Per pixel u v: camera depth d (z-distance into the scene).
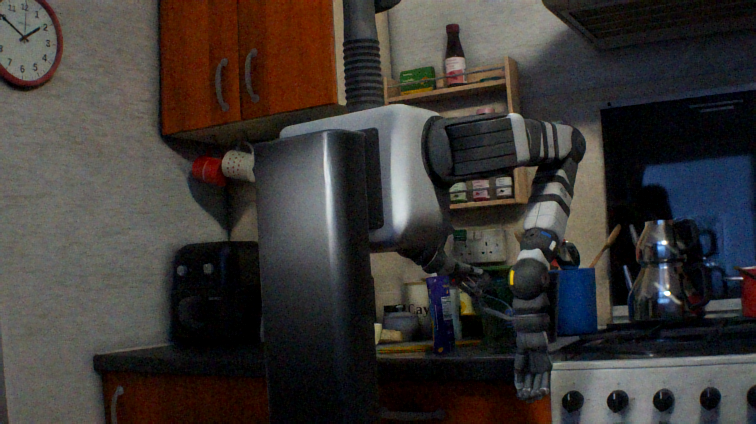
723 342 1.357
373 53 1.408
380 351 1.785
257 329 2.270
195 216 2.494
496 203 2.100
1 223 1.865
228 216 2.624
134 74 2.308
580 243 2.063
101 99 2.188
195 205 2.498
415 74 2.263
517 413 1.536
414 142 1.294
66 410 1.980
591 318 1.900
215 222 2.574
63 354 1.994
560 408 1.470
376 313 2.347
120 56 2.262
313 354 1.222
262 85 2.184
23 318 1.896
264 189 1.289
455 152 1.287
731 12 1.733
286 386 1.253
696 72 1.933
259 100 2.187
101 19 2.204
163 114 2.361
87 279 2.093
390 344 1.983
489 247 2.148
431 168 1.316
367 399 1.210
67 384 1.994
